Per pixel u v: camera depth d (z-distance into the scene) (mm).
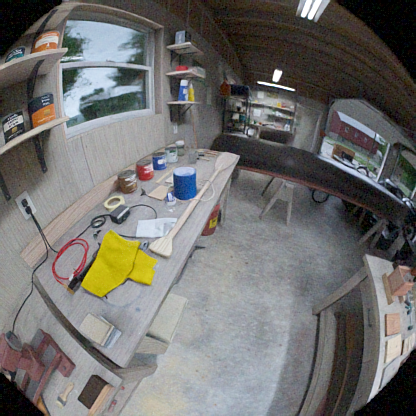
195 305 1200
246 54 2574
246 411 411
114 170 872
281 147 1655
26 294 338
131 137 914
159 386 614
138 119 907
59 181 529
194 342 941
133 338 317
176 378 687
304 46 1267
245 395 545
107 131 712
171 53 838
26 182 355
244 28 1226
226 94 2103
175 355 845
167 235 599
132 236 608
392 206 1034
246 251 1674
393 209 1033
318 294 1179
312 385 407
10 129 153
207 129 2247
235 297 1259
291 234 1878
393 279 318
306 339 845
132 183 851
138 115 978
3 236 260
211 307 1188
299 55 1736
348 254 1530
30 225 408
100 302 386
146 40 650
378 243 1496
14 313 227
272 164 1666
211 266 1523
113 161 840
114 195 867
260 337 947
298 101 3866
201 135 2088
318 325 919
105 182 809
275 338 919
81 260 499
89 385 161
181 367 767
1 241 248
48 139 400
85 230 620
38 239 445
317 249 1655
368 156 7408
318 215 2222
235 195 2566
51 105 269
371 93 1220
